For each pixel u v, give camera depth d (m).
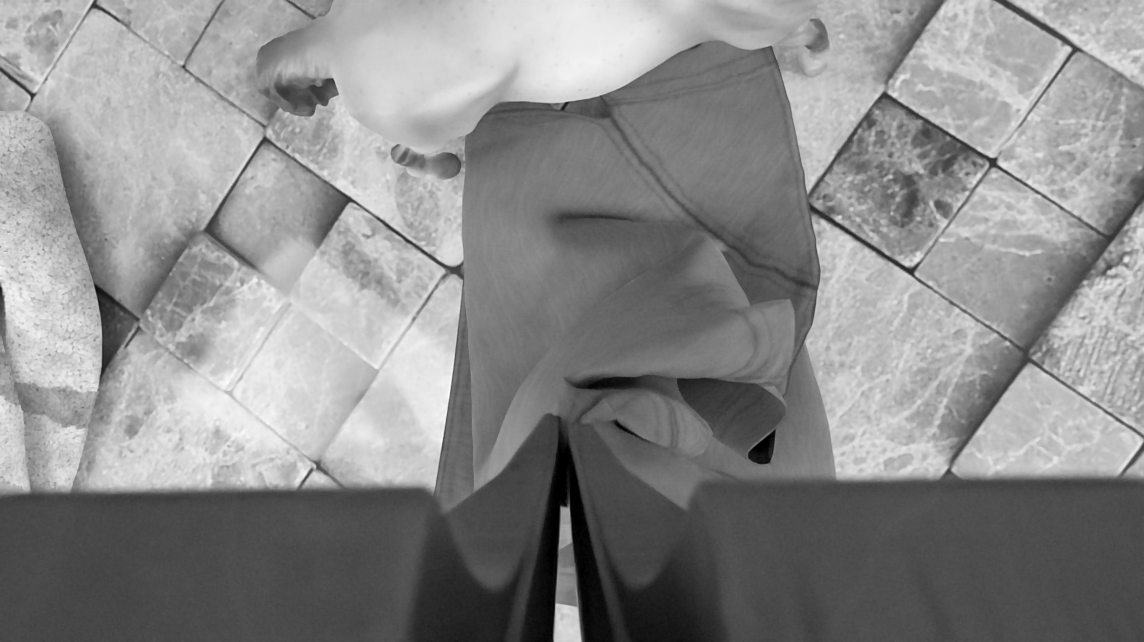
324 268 0.337
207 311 0.345
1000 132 0.301
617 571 0.068
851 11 0.309
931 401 0.305
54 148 0.345
